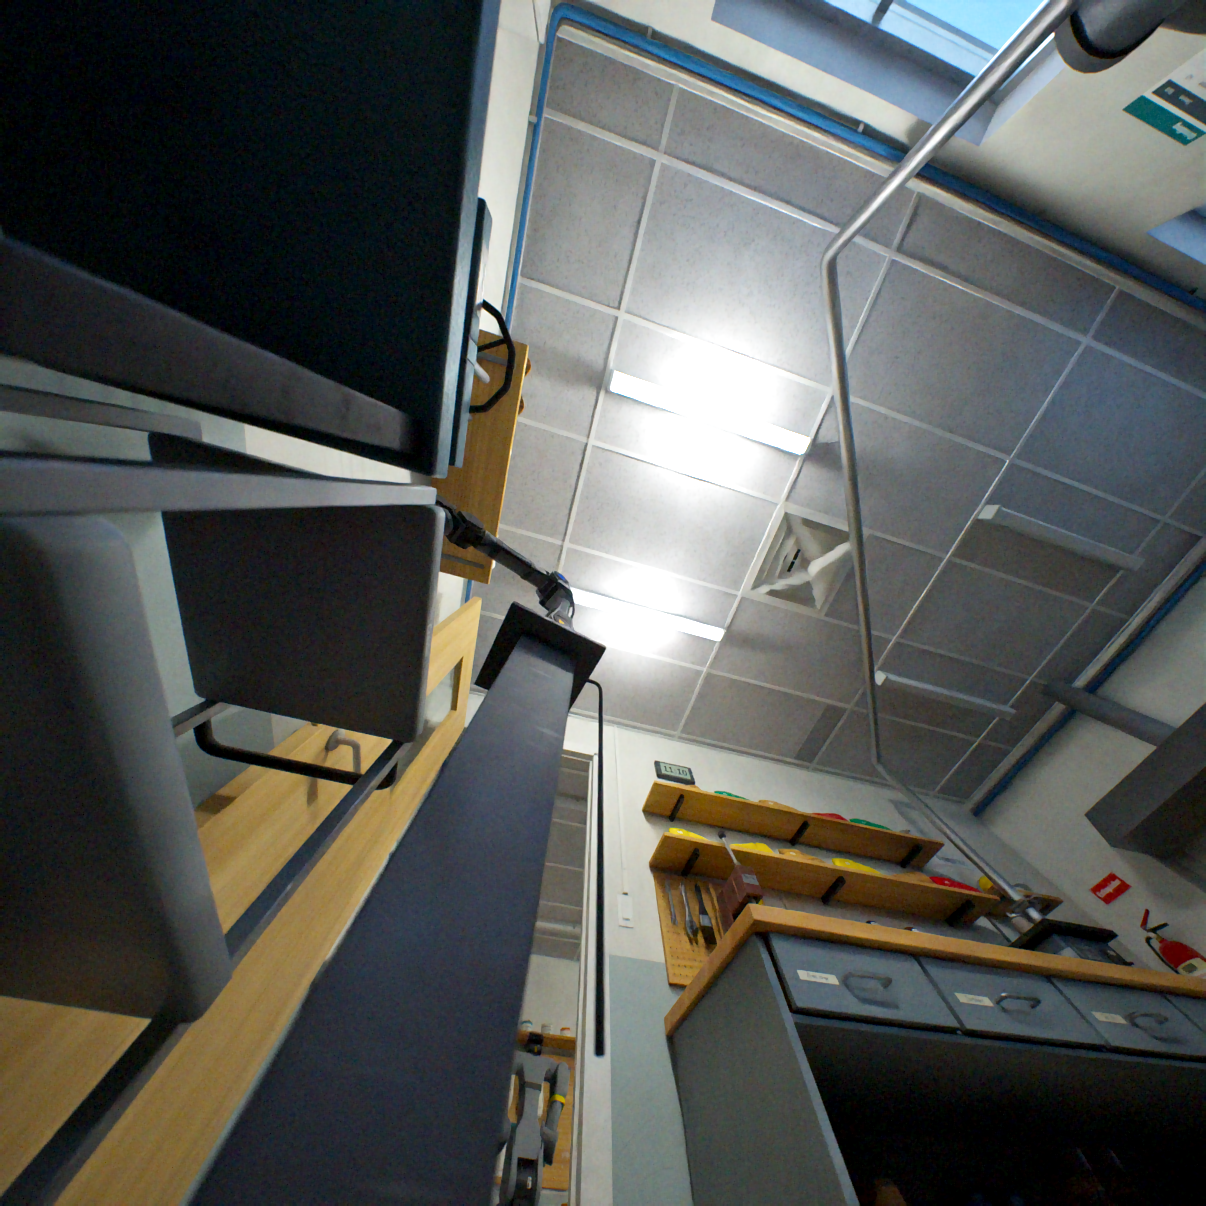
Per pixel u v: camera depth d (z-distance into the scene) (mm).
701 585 2103
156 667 182
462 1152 122
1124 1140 1020
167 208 301
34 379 371
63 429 401
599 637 2235
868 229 1486
